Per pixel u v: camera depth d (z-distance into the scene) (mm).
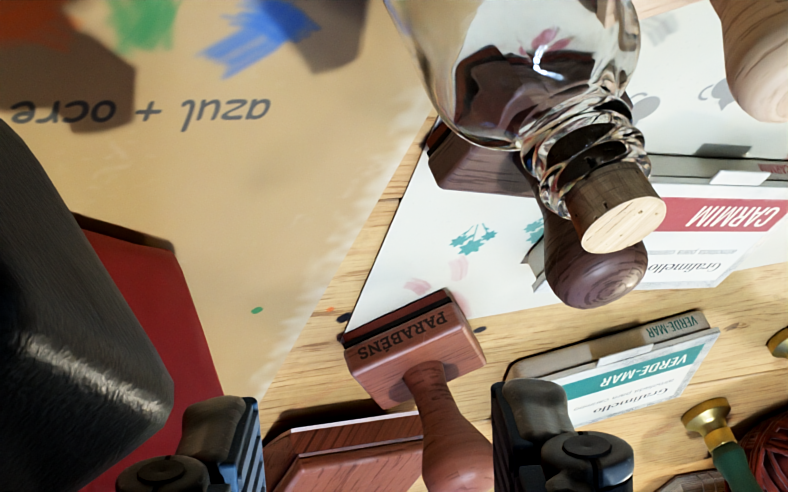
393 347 425
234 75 303
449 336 424
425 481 421
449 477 412
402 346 424
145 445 291
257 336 415
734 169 420
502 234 415
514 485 210
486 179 350
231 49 295
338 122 333
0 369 57
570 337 508
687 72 372
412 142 354
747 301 542
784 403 684
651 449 670
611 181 207
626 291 328
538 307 474
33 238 65
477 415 544
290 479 463
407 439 483
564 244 320
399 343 425
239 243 365
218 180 336
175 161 323
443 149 345
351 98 327
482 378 512
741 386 635
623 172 208
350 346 431
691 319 523
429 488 419
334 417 493
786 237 497
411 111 341
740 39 275
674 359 527
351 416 498
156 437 296
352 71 318
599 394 531
